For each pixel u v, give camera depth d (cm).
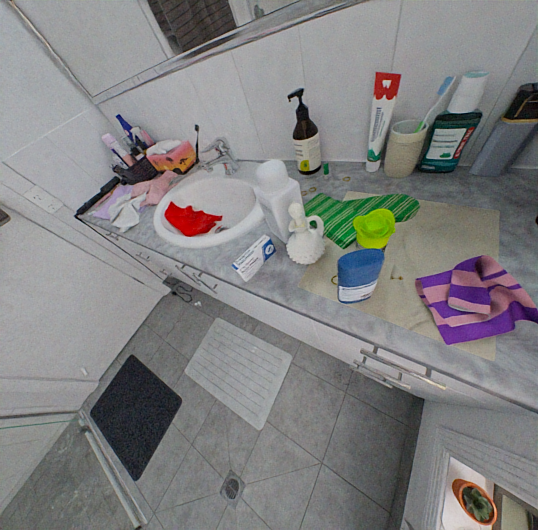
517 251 30.6
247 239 49.8
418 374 33.6
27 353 93.5
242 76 50.7
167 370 118.3
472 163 41.7
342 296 31.2
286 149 63.5
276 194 35.2
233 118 62.8
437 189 42.0
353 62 38.6
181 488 84.6
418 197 42.2
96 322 117.0
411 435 70.6
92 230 103.3
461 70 32.7
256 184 60.1
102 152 96.9
